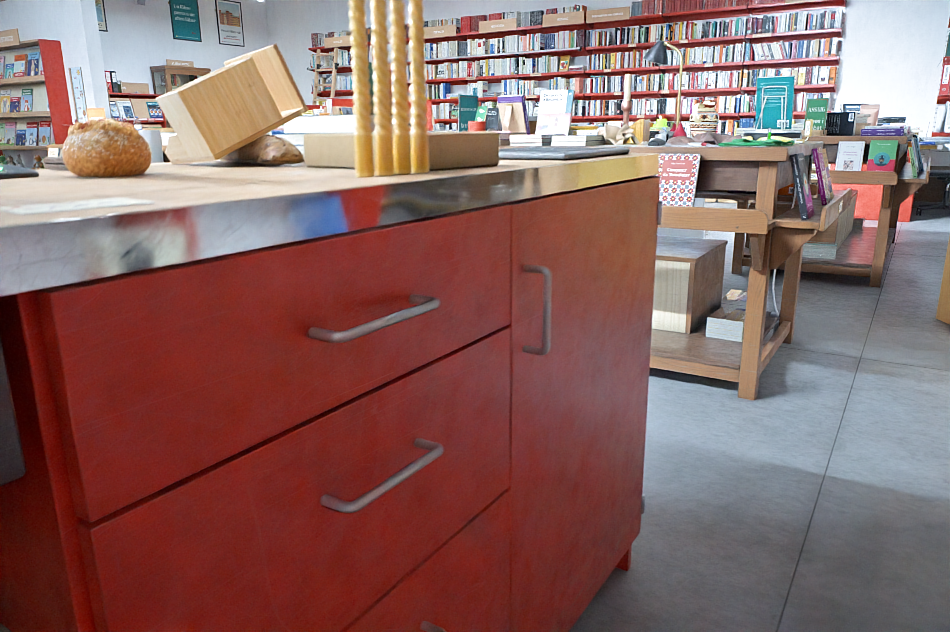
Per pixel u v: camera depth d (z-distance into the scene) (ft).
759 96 9.416
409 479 2.440
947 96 24.691
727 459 6.723
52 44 23.220
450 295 2.509
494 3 33.901
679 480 6.336
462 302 2.583
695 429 7.397
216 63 39.566
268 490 1.881
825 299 12.818
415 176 2.459
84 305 1.394
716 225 7.418
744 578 4.954
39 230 1.323
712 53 28.470
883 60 26.006
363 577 2.289
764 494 6.078
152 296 1.518
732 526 5.599
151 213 1.512
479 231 2.620
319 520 2.071
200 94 3.107
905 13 25.335
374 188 2.116
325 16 39.641
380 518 2.326
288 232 1.849
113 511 1.507
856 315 11.722
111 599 1.528
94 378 1.431
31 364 1.382
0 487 1.593
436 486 2.596
